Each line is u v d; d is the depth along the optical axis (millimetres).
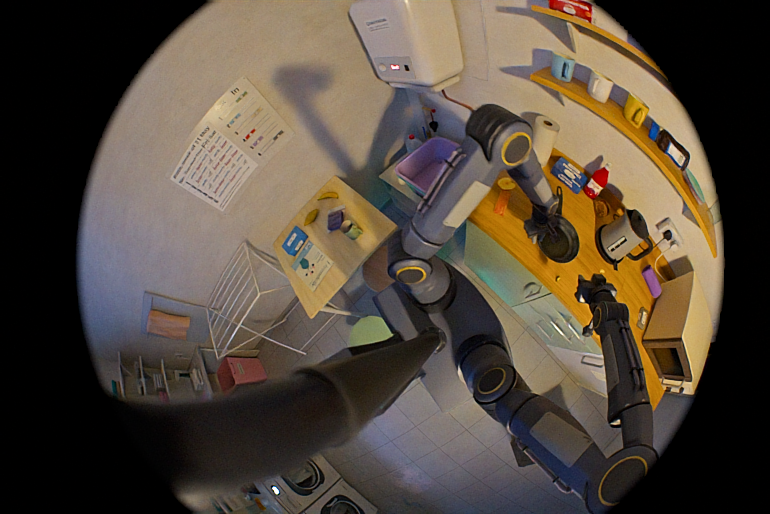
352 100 945
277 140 825
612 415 92
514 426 214
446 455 1108
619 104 209
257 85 523
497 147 224
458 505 824
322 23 425
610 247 463
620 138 307
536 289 747
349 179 1416
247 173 822
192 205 659
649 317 349
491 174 268
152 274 566
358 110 1027
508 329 1330
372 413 97
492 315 541
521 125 195
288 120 794
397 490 1044
